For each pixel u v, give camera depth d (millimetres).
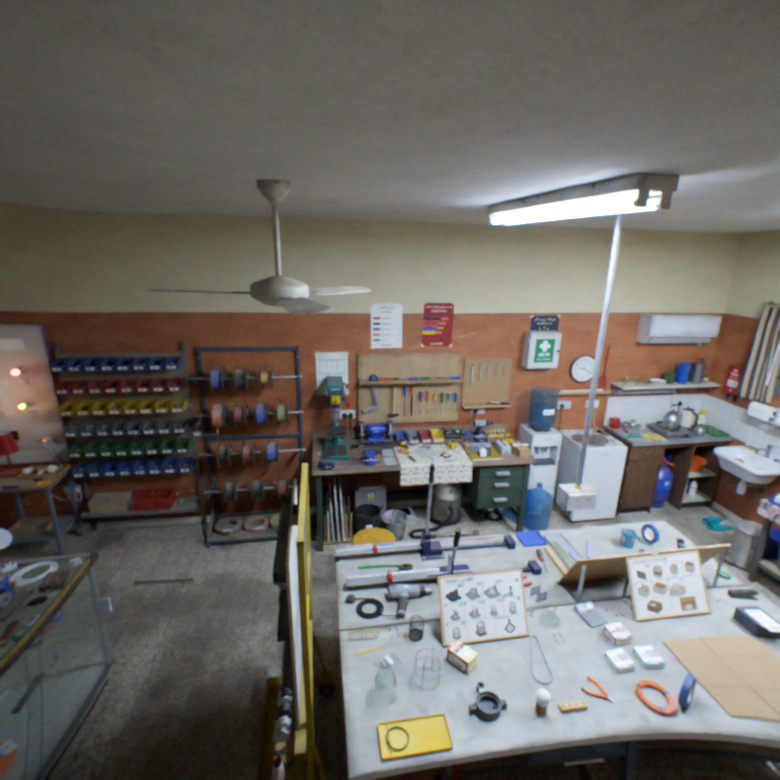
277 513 4685
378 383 4393
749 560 4147
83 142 1131
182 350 4143
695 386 4971
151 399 4200
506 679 2128
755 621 2428
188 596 3716
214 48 554
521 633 2370
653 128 848
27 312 3876
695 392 5247
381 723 1902
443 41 511
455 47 525
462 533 4569
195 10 482
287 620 2047
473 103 726
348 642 2311
